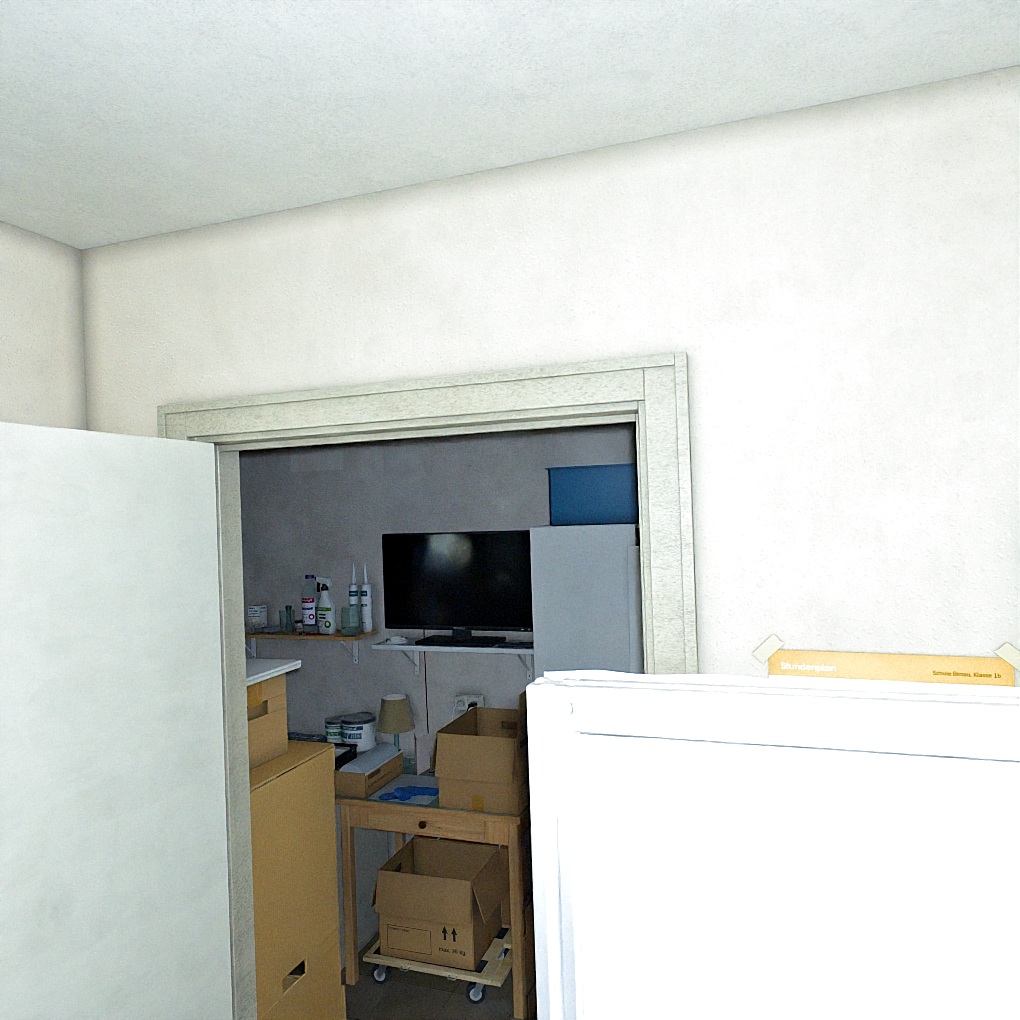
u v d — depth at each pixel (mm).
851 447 1047
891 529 1031
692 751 542
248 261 1380
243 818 1510
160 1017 1239
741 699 479
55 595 1093
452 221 1245
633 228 1146
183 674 1307
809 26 885
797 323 1069
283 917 1712
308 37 874
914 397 1021
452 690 3456
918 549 1020
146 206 1320
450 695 3460
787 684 513
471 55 918
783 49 928
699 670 1117
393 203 1281
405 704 3394
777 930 517
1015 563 983
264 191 1276
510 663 3362
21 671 1042
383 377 1289
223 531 1466
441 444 3467
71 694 1111
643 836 547
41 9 811
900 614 1028
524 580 3206
